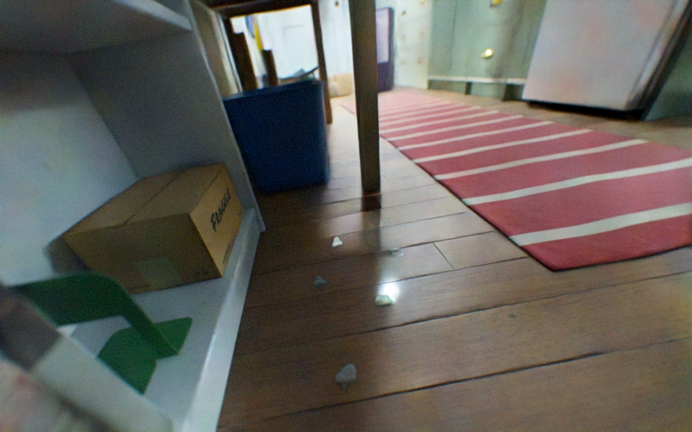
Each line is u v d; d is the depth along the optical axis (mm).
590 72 965
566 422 244
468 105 1509
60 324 240
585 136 834
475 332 332
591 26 936
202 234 349
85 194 396
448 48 1916
